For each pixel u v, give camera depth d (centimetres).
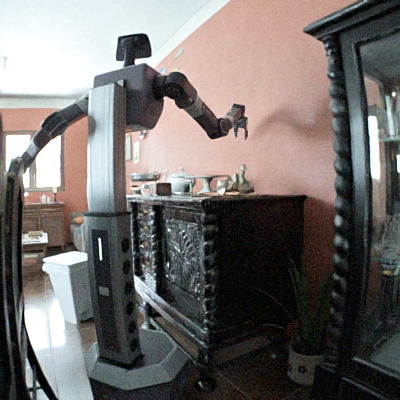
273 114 175.8
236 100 207.4
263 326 137.9
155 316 198.2
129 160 438.6
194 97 123.4
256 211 132.2
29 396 69.8
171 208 158.4
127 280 111.7
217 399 119.3
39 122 470.0
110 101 106.3
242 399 118.3
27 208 430.7
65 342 167.7
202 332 123.4
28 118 459.0
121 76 116.5
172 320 150.2
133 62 123.8
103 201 109.0
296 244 146.7
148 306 193.7
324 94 141.1
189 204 127.9
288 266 138.3
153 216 172.9
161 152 331.0
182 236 149.1
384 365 72.5
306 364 121.4
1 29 232.7
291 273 137.9
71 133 501.7
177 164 295.9
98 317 111.6
